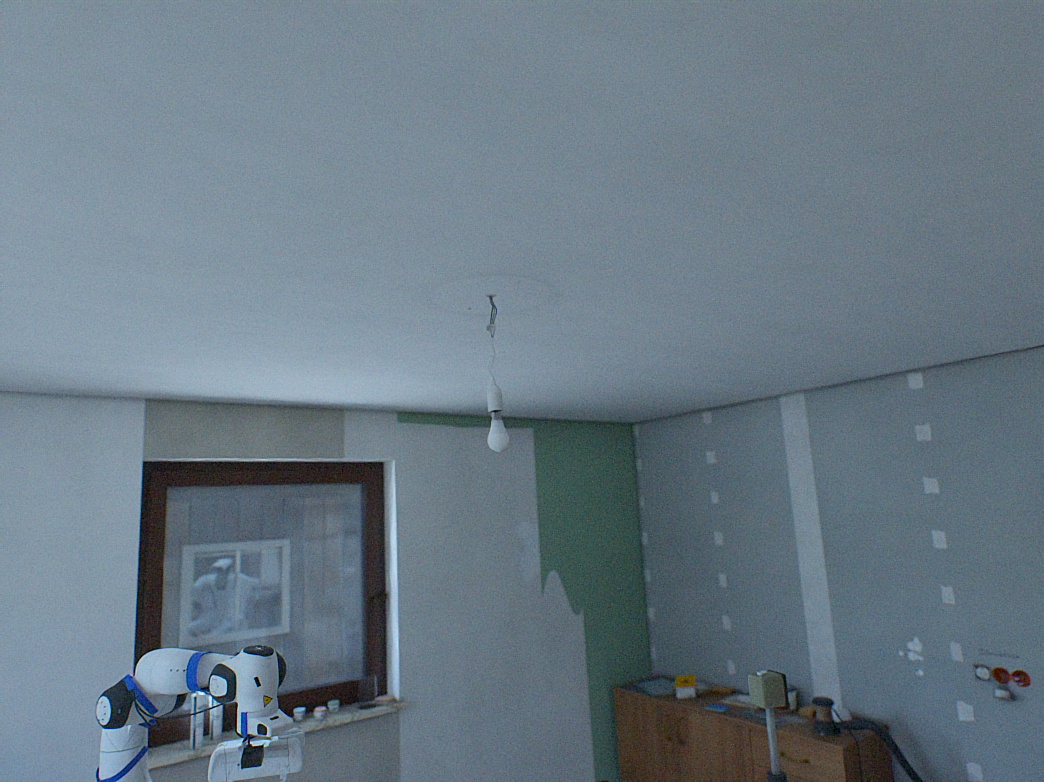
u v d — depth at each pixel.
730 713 3.525
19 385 2.597
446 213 1.300
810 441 3.635
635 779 3.976
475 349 2.393
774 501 3.791
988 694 2.898
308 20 0.781
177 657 1.682
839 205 1.354
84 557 2.745
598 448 4.509
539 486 4.166
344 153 1.069
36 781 2.542
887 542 3.277
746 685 3.870
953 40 0.873
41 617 2.631
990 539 2.925
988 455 2.950
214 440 3.109
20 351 2.120
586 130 1.038
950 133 1.101
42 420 2.738
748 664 3.867
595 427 4.525
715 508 4.118
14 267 1.455
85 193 1.153
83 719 2.656
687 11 0.797
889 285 1.895
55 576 2.678
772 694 1.809
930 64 0.920
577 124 1.021
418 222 1.334
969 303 2.121
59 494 2.730
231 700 1.525
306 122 0.980
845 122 1.053
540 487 4.170
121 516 2.844
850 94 0.979
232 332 2.029
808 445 3.643
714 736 3.541
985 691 2.908
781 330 2.343
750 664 3.857
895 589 3.234
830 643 3.480
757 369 3.029
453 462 3.835
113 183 1.125
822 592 3.531
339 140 1.031
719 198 1.295
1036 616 2.776
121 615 2.786
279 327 2.002
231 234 1.345
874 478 3.346
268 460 3.311
